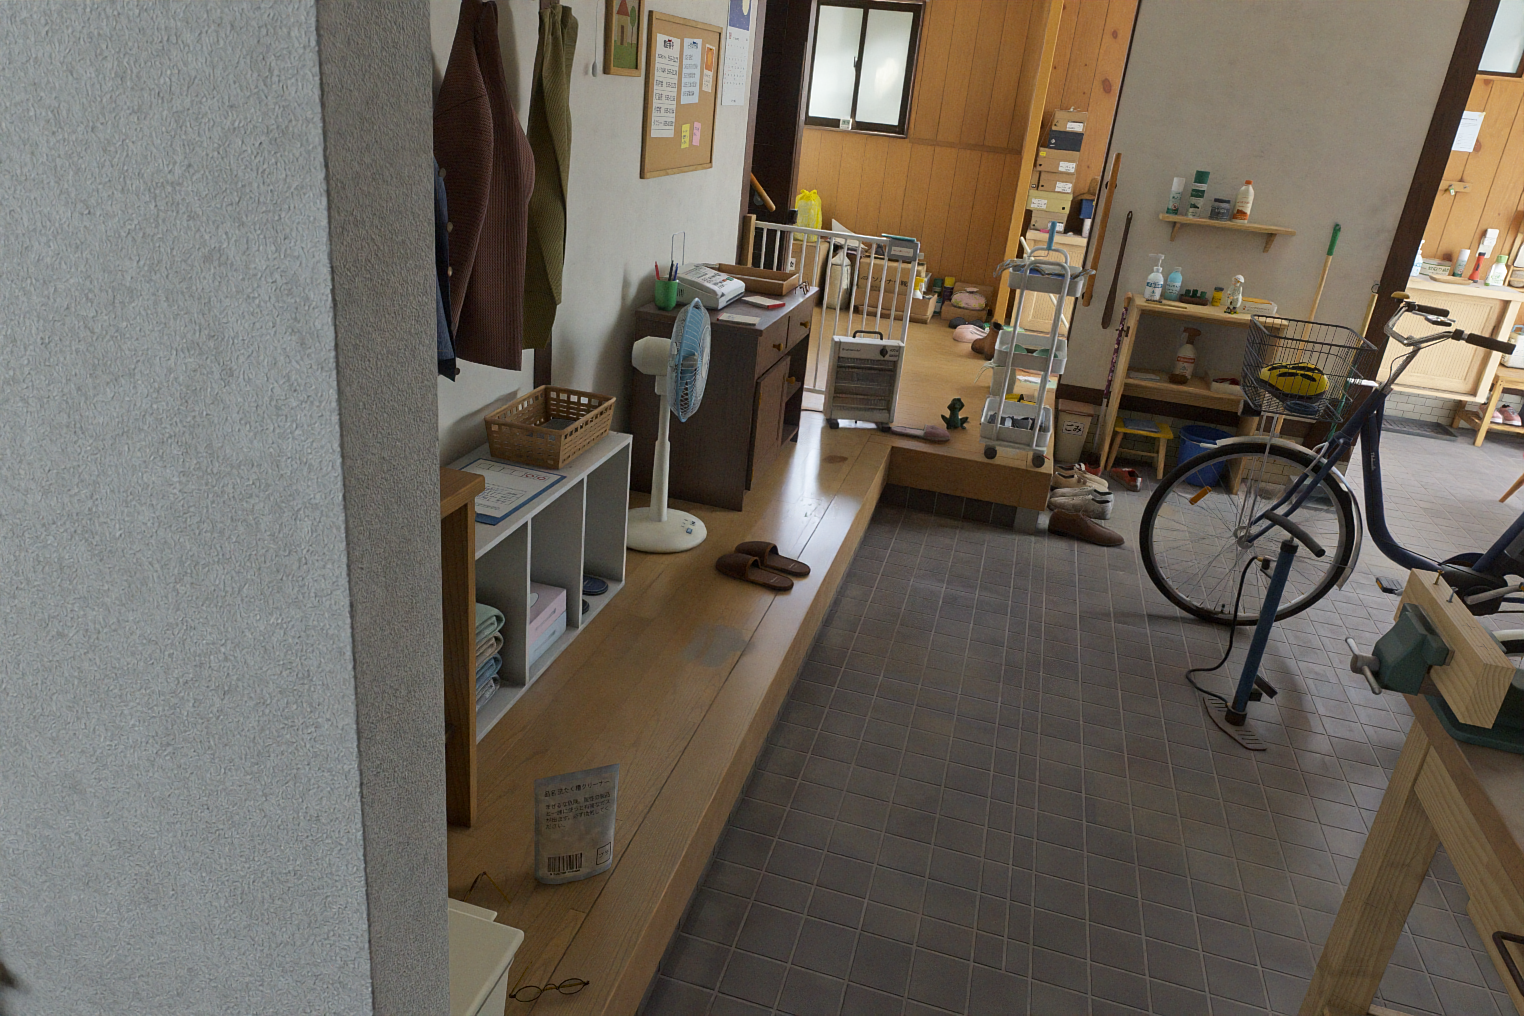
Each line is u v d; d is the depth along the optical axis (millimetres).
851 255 6790
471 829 1930
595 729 2255
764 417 3473
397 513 767
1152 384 4846
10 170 685
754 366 3273
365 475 719
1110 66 6354
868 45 6725
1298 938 2245
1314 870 2457
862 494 3714
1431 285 5863
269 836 838
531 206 2418
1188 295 4856
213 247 662
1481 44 4308
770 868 2294
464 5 1984
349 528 713
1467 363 5999
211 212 653
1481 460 5853
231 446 713
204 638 782
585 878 1838
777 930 2129
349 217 651
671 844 1942
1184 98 4670
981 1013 1982
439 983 992
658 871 1873
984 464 4183
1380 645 1496
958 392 5129
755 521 3398
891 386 4372
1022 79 6511
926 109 6722
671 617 2749
